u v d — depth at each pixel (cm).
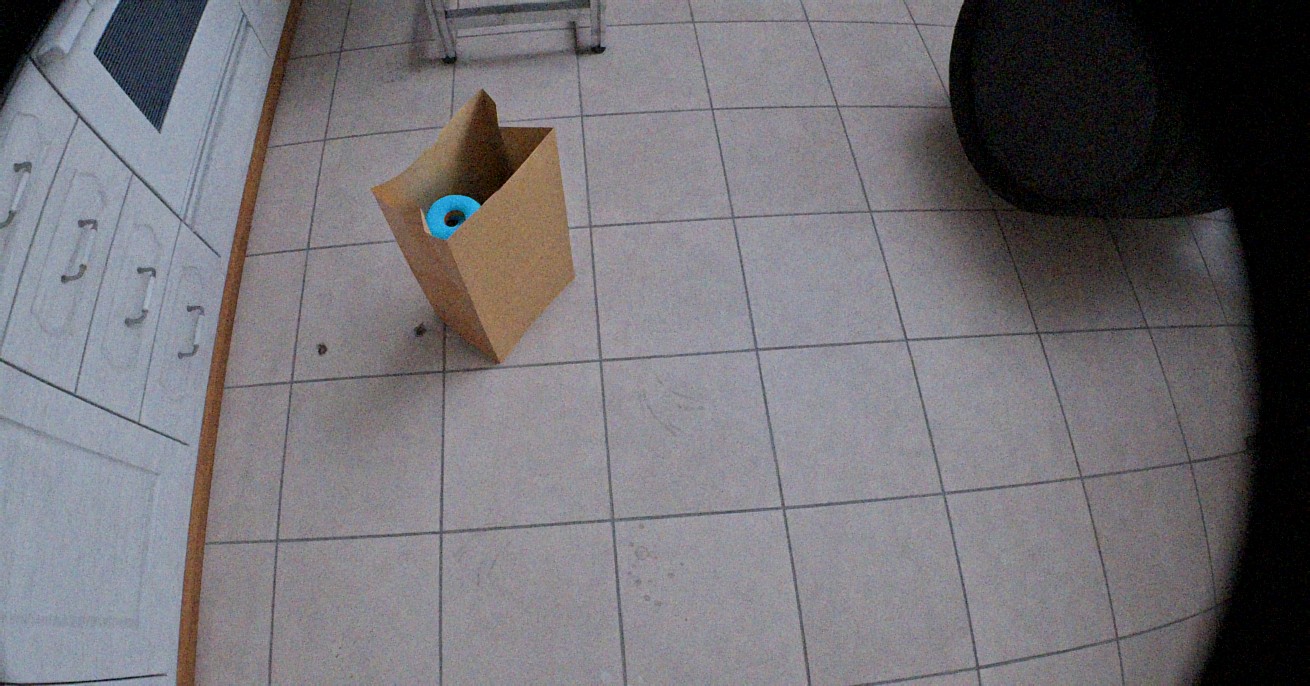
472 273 93.9
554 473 115.4
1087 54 94.9
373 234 134.4
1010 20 110.1
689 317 126.0
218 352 121.6
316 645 105.4
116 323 84.6
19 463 64.8
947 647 103.2
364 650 105.1
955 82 128.8
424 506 113.6
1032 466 113.9
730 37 153.8
